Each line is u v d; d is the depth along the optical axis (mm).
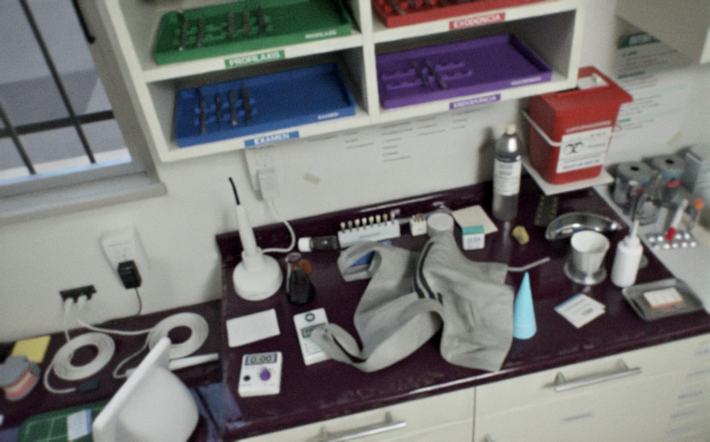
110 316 1482
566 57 990
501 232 1355
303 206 1394
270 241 1393
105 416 1049
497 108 1336
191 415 1170
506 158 1281
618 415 1271
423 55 1132
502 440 1242
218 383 1289
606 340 1089
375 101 956
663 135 1472
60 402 1291
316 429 1095
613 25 1268
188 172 1284
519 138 1396
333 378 1083
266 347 1157
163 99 982
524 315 1088
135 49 846
